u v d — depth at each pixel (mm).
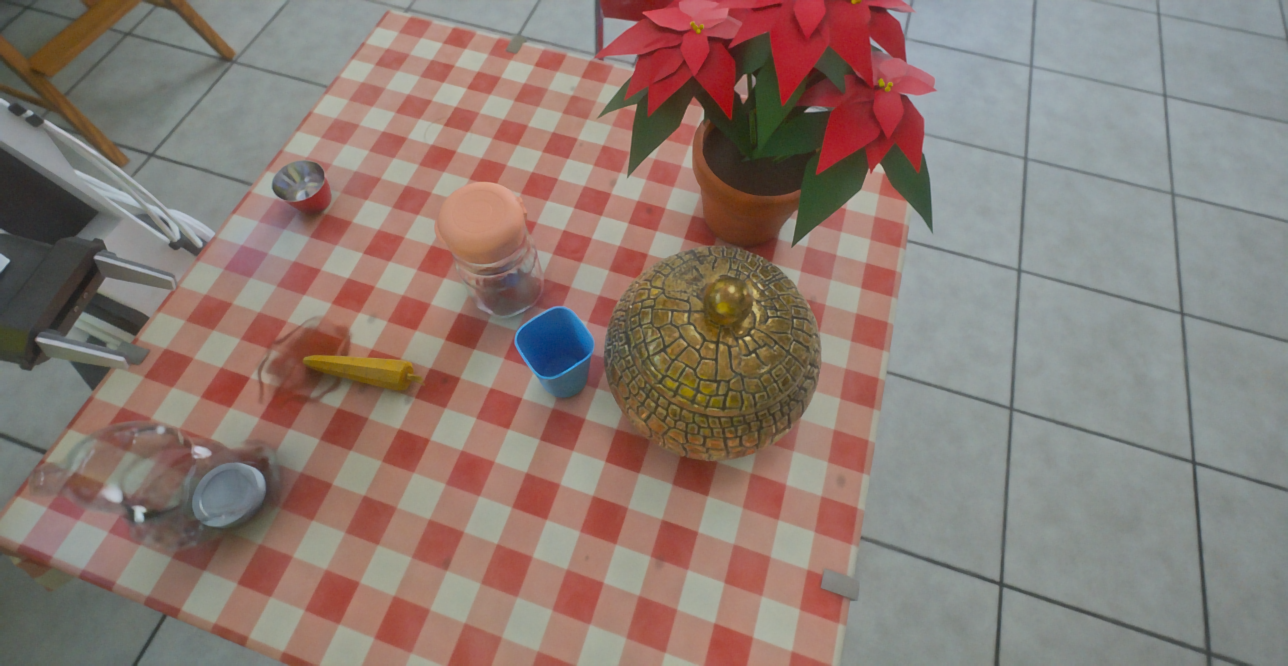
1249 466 1347
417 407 625
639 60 506
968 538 1276
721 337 468
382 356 650
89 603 1210
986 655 1180
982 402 1409
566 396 621
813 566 560
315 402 627
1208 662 1177
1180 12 2018
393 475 595
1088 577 1244
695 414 474
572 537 570
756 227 658
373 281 691
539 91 825
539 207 739
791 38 453
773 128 506
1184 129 1788
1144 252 1596
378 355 651
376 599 545
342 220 728
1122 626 1204
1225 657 1181
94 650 1173
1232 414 1400
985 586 1235
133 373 640
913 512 1298
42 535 568
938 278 1556
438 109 809
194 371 641
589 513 580
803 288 691
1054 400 1412
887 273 701
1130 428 1384
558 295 685
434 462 600
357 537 569
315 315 672
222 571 555
